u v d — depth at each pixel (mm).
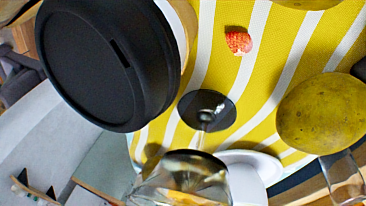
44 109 816
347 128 72
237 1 102
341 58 99
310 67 116
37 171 763
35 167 743
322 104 84
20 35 1301
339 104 76
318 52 105
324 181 208
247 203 163
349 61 98
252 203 162
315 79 98
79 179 1195
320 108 85
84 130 1294
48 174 879
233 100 164
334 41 94
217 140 218
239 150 198
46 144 835
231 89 155
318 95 88
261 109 163
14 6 118
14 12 139
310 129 90
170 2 53
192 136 225
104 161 1410
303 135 95
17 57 1096
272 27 106
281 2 64
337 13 79
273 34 110
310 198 236
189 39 64
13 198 541
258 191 176
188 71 156
